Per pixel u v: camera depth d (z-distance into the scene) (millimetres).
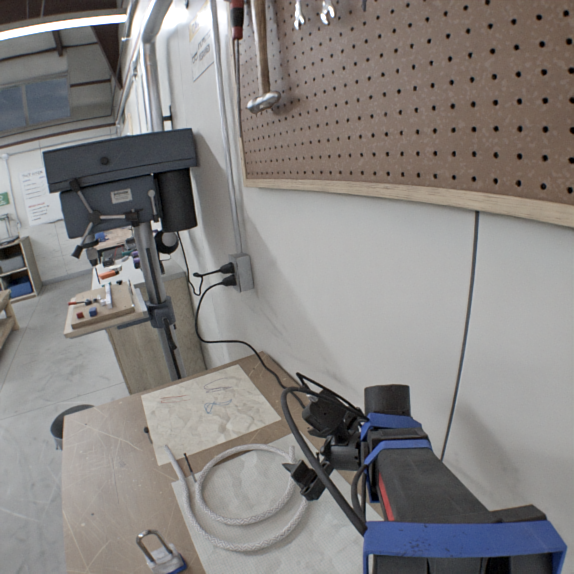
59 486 1533
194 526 515
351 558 454
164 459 677
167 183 1189
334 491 154
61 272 5330
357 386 672
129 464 661
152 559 417
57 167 940
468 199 330
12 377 2575
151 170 1104
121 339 1872
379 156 428
